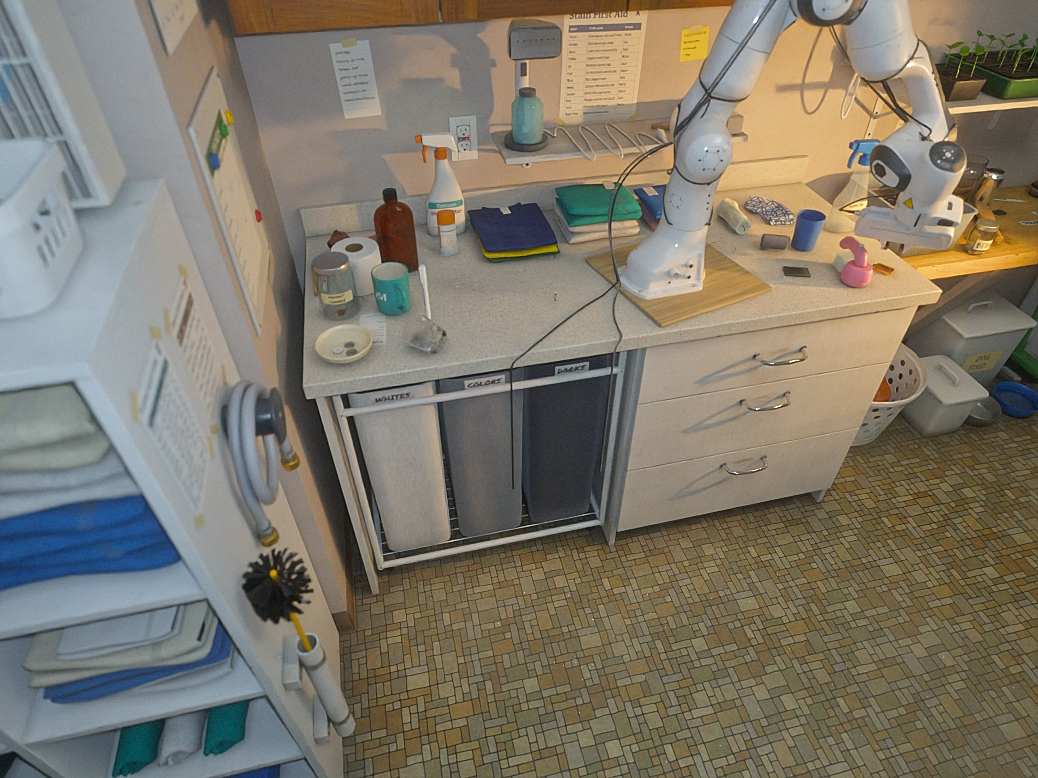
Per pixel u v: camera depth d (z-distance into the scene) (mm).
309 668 1168
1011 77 1699
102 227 819
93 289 712
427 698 1686
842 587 1927
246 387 1069
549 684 1713
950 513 2129
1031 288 2605
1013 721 1640
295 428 1435
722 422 1736
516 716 1653
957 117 2024
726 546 2035
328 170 1677
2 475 751
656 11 1612
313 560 1589
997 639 1804
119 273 737
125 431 680
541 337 1423
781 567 1978
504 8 1241
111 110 868
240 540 1026
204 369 980
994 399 2493
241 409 1014
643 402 1611
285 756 1279
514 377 1551
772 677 1726
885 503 2161
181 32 967
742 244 1728
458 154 1725
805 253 1693
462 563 1989
